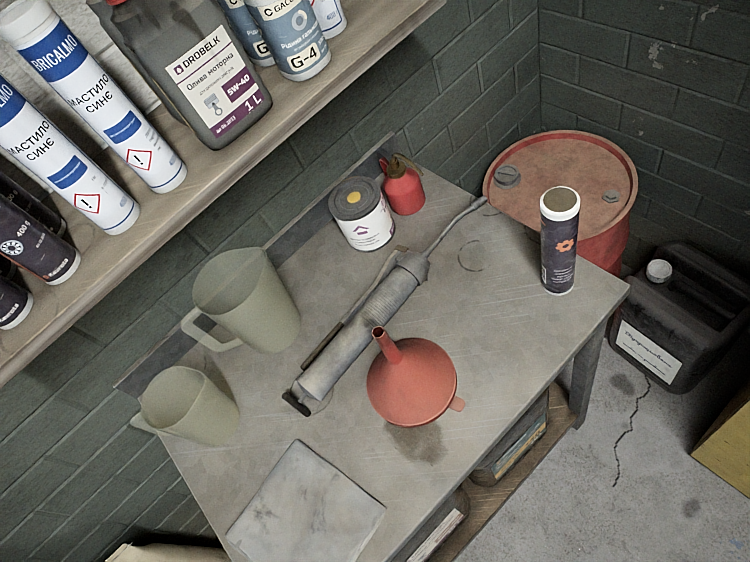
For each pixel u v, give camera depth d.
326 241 1.100
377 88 1.039
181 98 0.570
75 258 0.608
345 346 0.877
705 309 1.283
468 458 0.779
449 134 1.286
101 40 0.666
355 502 0.788
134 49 0.520
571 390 1.297
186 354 1.052
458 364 0.863
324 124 0.999
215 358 1.024
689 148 1.206
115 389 1.010
